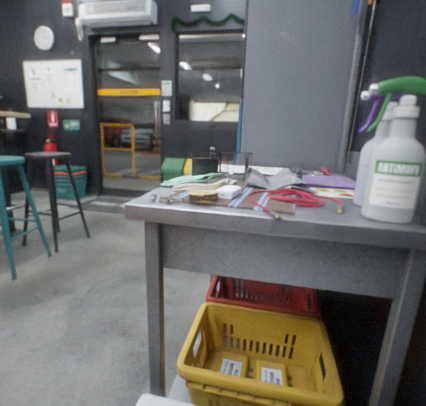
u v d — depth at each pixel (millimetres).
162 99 3423
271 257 533
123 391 1013
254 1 1075
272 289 1206
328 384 680
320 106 1113
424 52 576
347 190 728
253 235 531
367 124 536
